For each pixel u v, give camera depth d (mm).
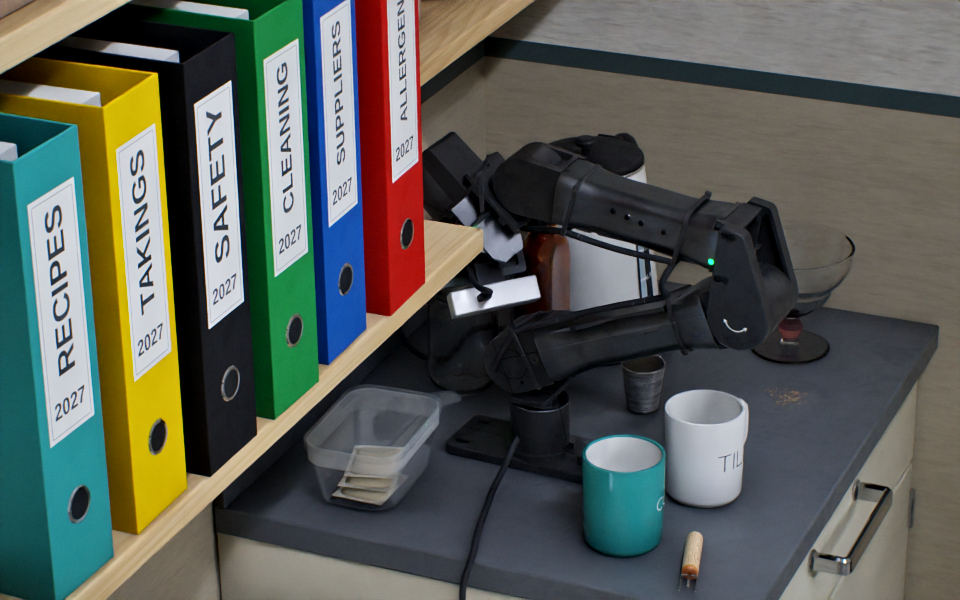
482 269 2574
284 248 1896
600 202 2450
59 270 1625
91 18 1602
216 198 1789
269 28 1820
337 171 1973
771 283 2429
